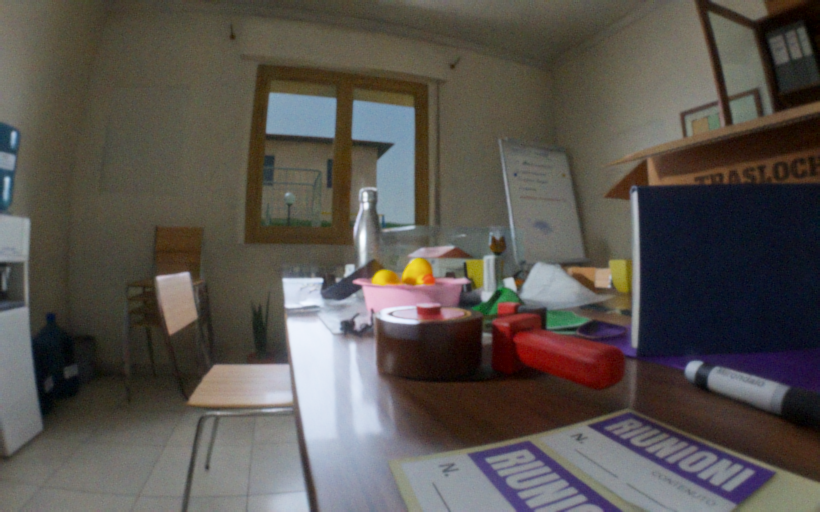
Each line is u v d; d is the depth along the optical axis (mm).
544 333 296
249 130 2523
